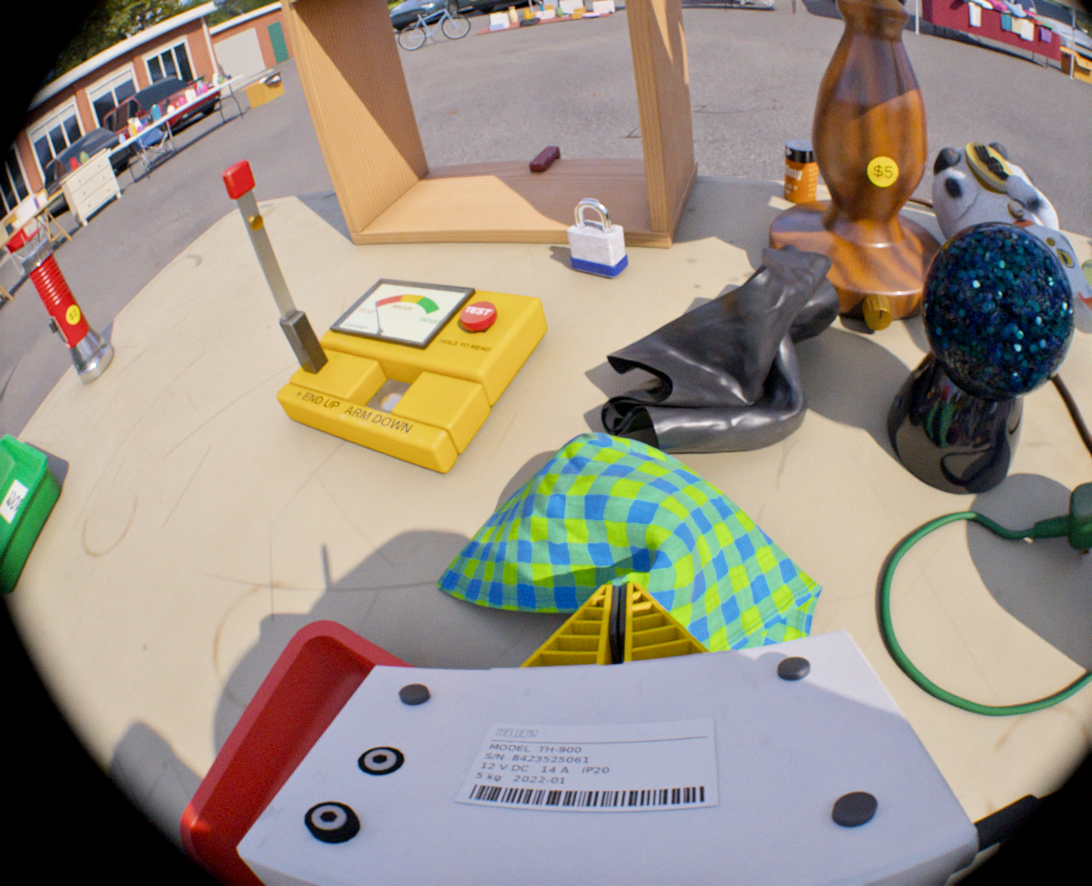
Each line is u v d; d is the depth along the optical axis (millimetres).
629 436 327
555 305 431
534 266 477
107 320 2406
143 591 270
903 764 54
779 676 86
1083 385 292
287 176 3434
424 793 64
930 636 208
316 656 212
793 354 310
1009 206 320
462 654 240
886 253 367
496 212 533
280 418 379
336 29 442
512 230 503
